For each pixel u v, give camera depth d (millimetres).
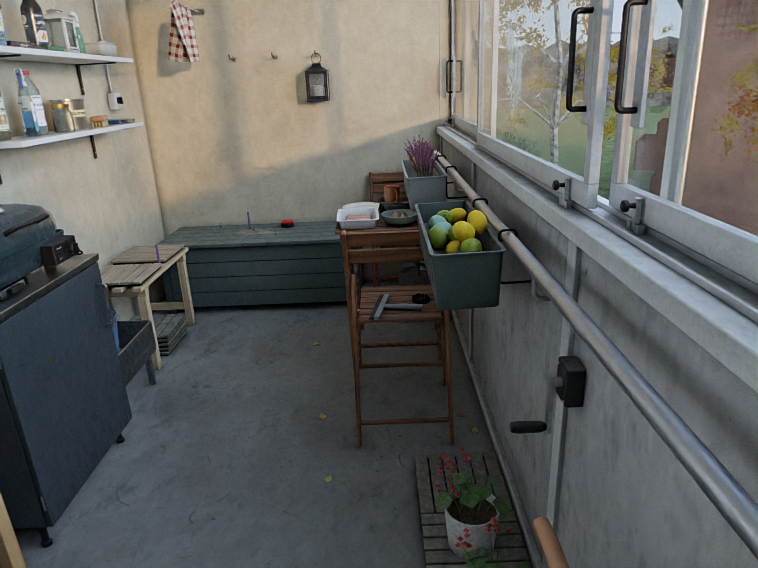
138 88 3476
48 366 1680
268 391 2556
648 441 871
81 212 2761
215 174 3686
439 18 3371
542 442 1487
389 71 3474
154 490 1943
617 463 994
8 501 1629
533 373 1554
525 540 1642
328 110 3552
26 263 1670
